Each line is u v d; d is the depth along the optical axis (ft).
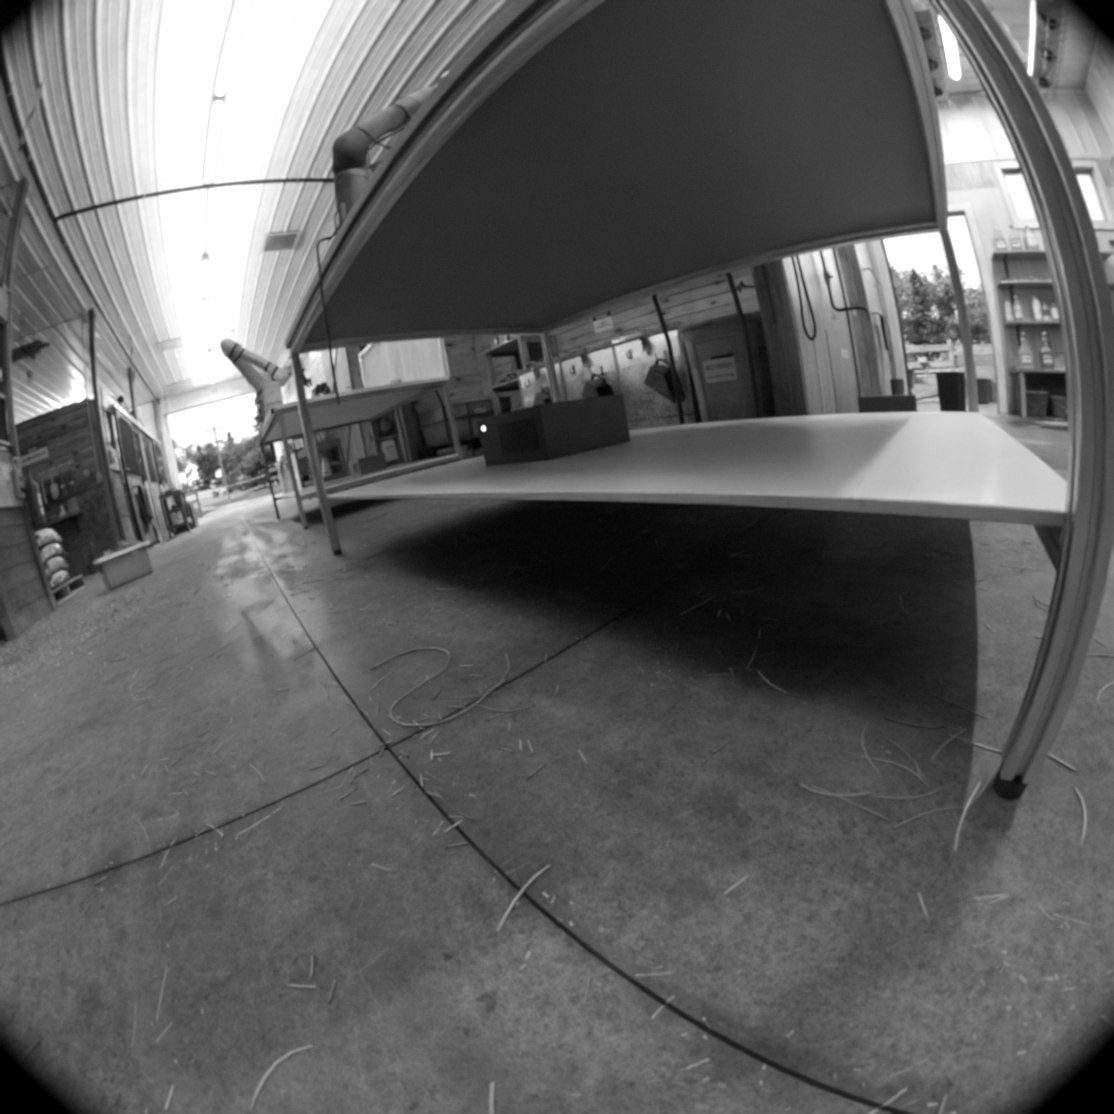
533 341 12.093
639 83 1.347
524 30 0.926
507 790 1.221
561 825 1.056
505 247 3.363
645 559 3.060
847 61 0.920
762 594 2.170
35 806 0.859
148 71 3.009
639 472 1.906
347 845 1.023
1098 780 0.444
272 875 0.881
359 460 11.157
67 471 11.286
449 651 2.219
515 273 4.100
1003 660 1.072
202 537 14.034
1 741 1.252
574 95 1.433
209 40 3.233
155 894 0.700
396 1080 0.367
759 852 0.824
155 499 22.349
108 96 2.860
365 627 2.714
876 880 0.622
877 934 0.498
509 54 1.019
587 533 4.023
